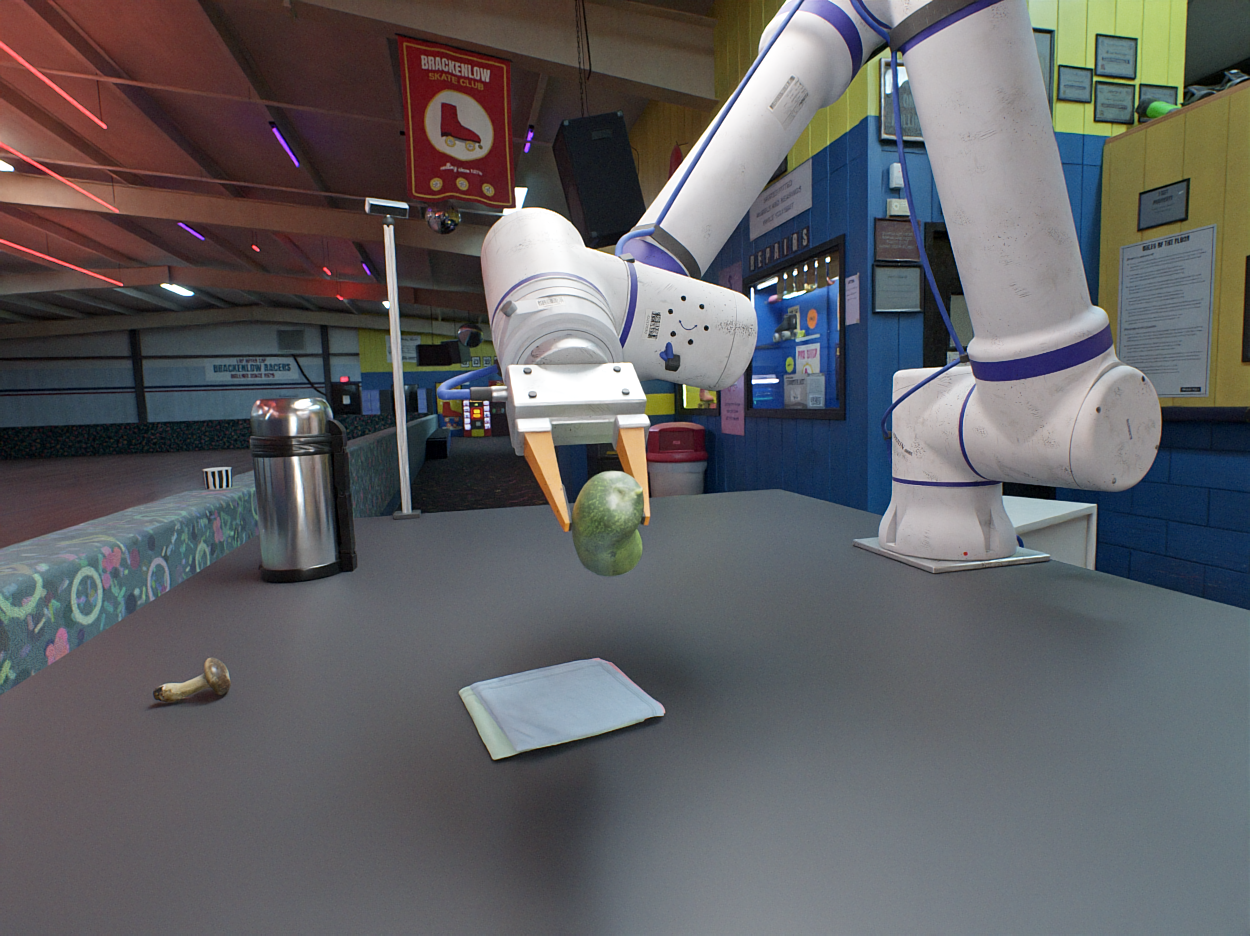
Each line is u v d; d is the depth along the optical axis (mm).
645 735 517
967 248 815
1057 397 809
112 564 1433
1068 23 3734
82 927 341
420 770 478
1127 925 320
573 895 352
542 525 1429
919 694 572
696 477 5778
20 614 1130
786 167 4321
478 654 698
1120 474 812
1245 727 499
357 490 4852
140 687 642
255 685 637
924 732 508
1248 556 3312
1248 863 359
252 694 617
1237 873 352
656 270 599
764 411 4811
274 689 627
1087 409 786
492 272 559
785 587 905
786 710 551
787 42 806
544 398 445
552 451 424
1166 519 3688
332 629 794
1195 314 3429
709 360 614
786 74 791
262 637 774
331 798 447
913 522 1012
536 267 521
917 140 3516
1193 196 3409
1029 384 817
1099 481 804
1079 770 451
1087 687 574
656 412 6756
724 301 615
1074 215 3851
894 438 1060
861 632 725
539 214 592
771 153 790
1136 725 508
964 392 949
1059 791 428
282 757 503
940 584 895
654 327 580
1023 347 806
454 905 347
